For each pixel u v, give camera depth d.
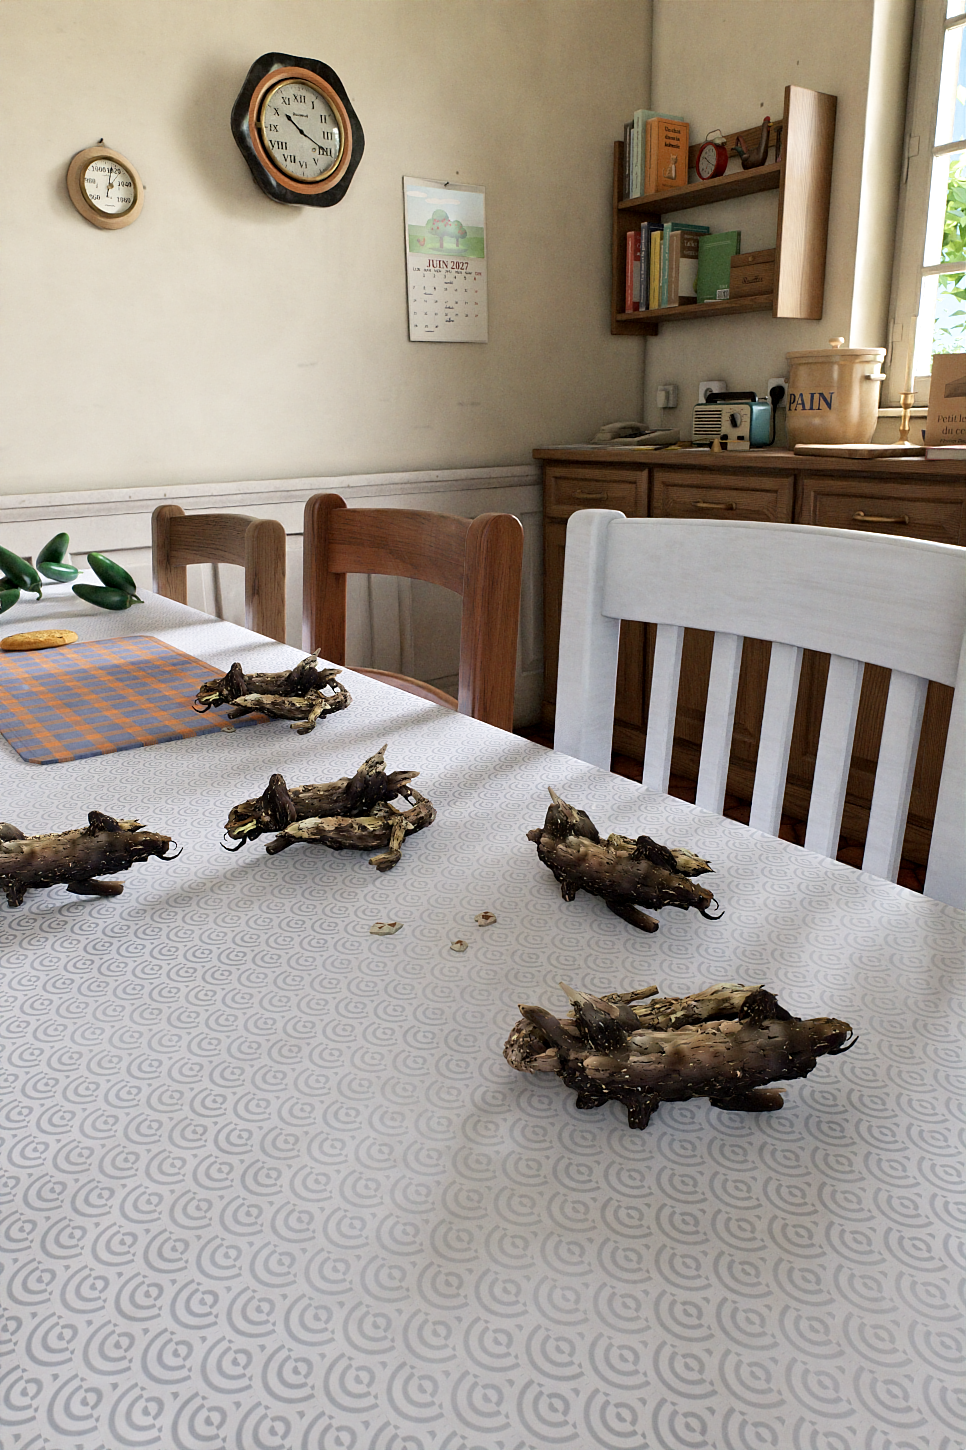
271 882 0.553
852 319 2.770
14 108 2.223
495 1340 0.277
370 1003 0.438
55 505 2.419
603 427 3.198
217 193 2.506
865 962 0.461
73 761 0.756
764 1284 0.293
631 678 3.005
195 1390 0.265
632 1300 0.289
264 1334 0.280
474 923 0.504
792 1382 0.263
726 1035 0.355
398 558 1.051
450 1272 0.300
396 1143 0.353
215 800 0.673
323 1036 0.415
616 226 3.146
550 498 3.160
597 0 2.998
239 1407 0.260
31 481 2.410
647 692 2.990
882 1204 0.322
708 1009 0.386
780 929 0.492
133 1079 0.390
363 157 2.698
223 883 0.553
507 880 0.550
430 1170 0.340
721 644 0.714
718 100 2.983
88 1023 0.427
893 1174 0.334
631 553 0.743
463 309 2.962
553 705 3.363
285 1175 0.339
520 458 3.204
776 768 0.689
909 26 2.645
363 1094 0.379
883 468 2.206
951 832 0.550
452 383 3.004
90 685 0.958
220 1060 0.401
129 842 0.531
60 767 0.743
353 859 0.580
